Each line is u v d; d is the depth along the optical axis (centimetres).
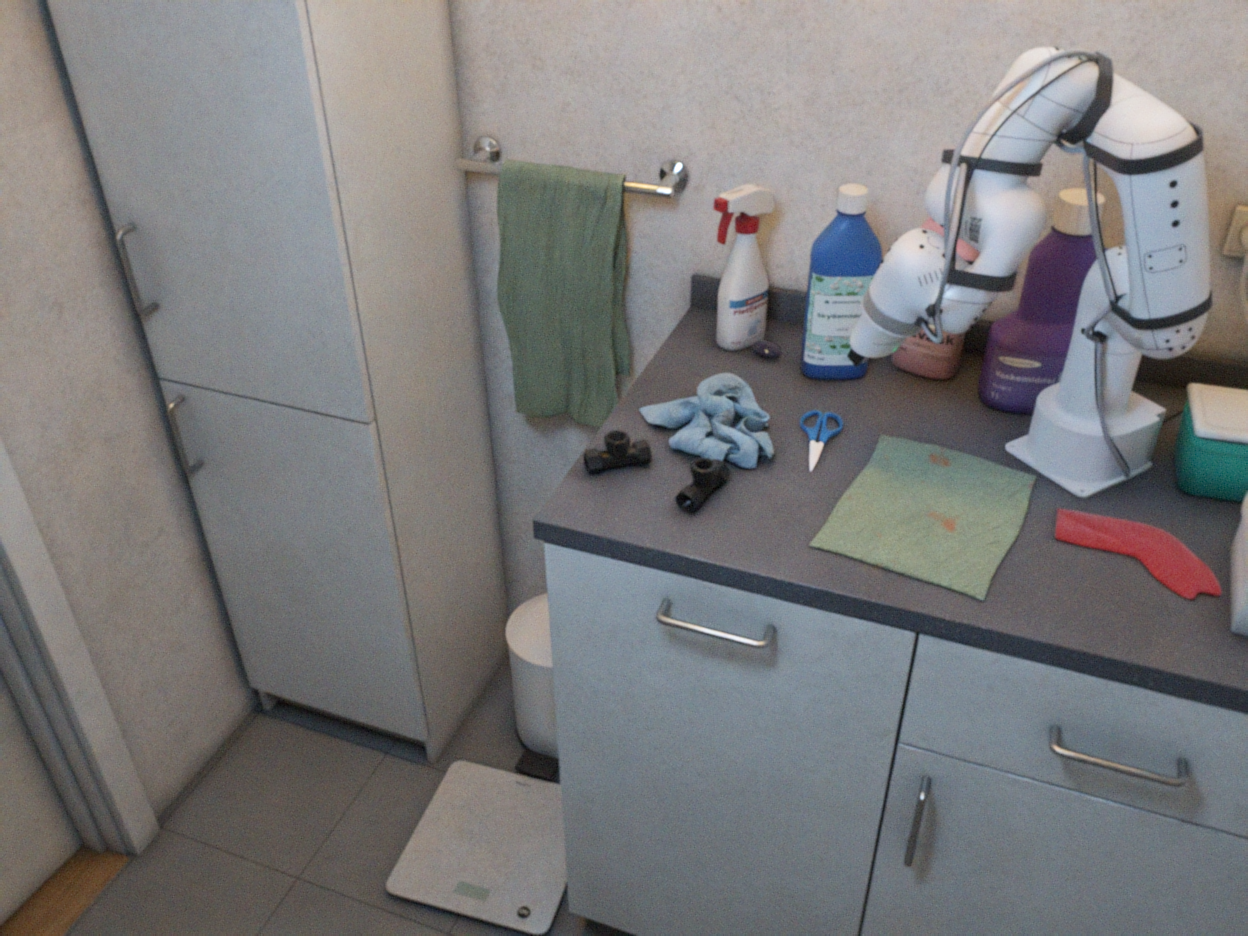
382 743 222.2
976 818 134.5
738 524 132.6
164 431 188.7
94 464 175.5
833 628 126.1
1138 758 120.5
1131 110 109.0
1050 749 120.2
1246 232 141.1
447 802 207.6
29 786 188.0
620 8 157.1
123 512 183.6
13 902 191.1
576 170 165.9
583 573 135.9
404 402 177.9
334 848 202.5
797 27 149.8
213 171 153.4
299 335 164.7
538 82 167.8
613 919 176.7
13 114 149.2
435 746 216.4
